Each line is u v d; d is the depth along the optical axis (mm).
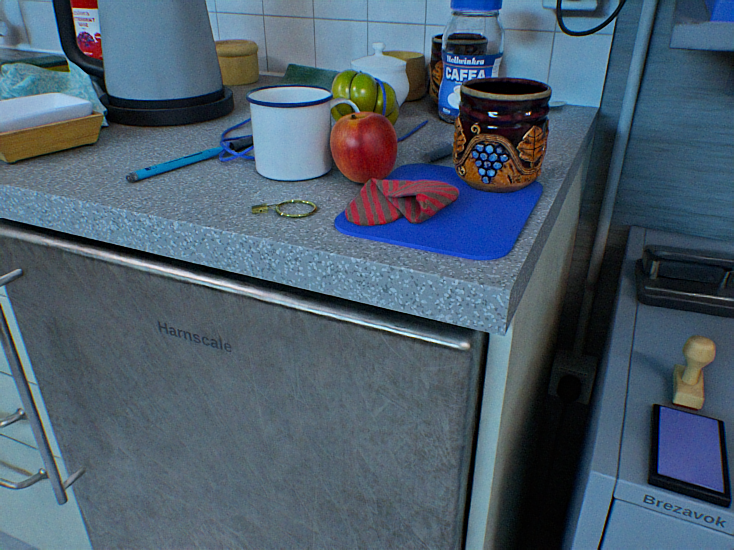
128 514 814
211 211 550
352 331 506
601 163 947
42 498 996
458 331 478
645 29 826
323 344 526
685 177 907
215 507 717
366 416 544
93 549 908
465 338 473
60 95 739
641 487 504
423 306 465
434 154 672
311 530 658
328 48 1037
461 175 586
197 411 646
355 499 604
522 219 529
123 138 749
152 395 667
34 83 826
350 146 573
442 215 536
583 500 536
